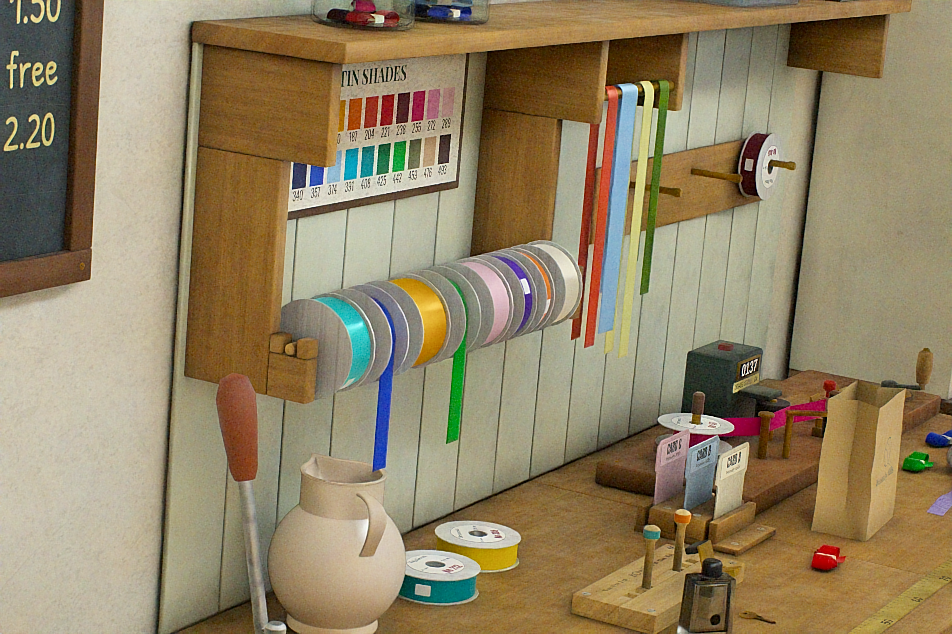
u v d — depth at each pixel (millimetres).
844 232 3692
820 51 3501
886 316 3678
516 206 2720
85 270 2113
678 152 3226
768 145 3406
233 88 2212
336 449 2570
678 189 3060
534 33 2444
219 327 2260
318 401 2519
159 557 2330
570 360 3051
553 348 3001
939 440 3349
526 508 2885
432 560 2558
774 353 3735
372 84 2489
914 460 3206
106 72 2120
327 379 2248
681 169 3236
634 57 2860
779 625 2536
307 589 2339
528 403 2966
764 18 2983
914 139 3613
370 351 2268
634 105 2743
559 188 2935
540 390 2989
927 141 3604
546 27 2468
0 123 1991
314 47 2147
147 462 2283
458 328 2424
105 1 2100
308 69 2167
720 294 3461
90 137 2086
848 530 2875
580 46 2649
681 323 3352
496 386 2880
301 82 2173
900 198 3638
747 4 3056
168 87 2205
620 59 2870
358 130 2480
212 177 2239
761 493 2939
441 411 2767
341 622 2359
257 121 2203
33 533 2146
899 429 2952
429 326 2363
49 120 2047
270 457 2455
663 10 2832
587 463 3111
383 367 2301
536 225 2710
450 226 2706
